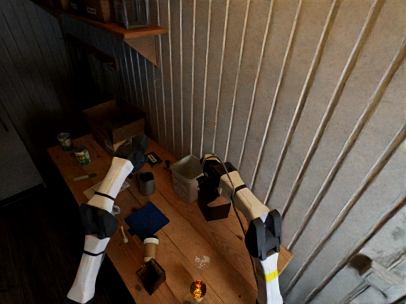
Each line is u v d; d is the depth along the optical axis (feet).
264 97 2.560
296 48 2.084
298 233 3.027
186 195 3.746
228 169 2.474
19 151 6.245
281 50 2.197
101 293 5.196
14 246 6.004
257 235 1.940
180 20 3.086
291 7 1.979
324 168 2.347
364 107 1.862
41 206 7.042
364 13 1.634
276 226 2.026
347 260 2.608
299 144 2.459
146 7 3.196
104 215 2.163
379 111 1.796
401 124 1.725
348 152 2.121
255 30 2.318
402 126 1.734
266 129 2.733
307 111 2.244
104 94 6.228
